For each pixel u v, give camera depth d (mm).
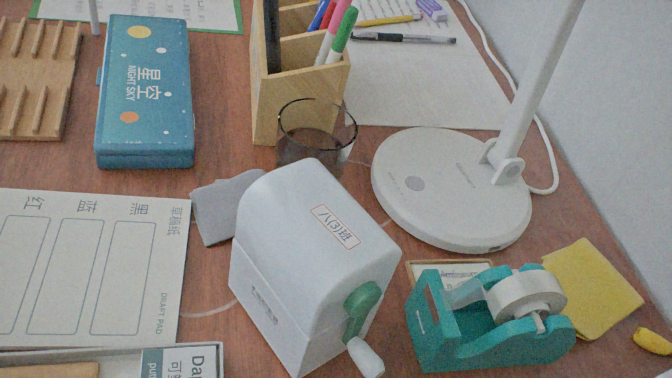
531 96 452
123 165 455
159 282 387
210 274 407
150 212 428
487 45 743
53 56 526
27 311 353
